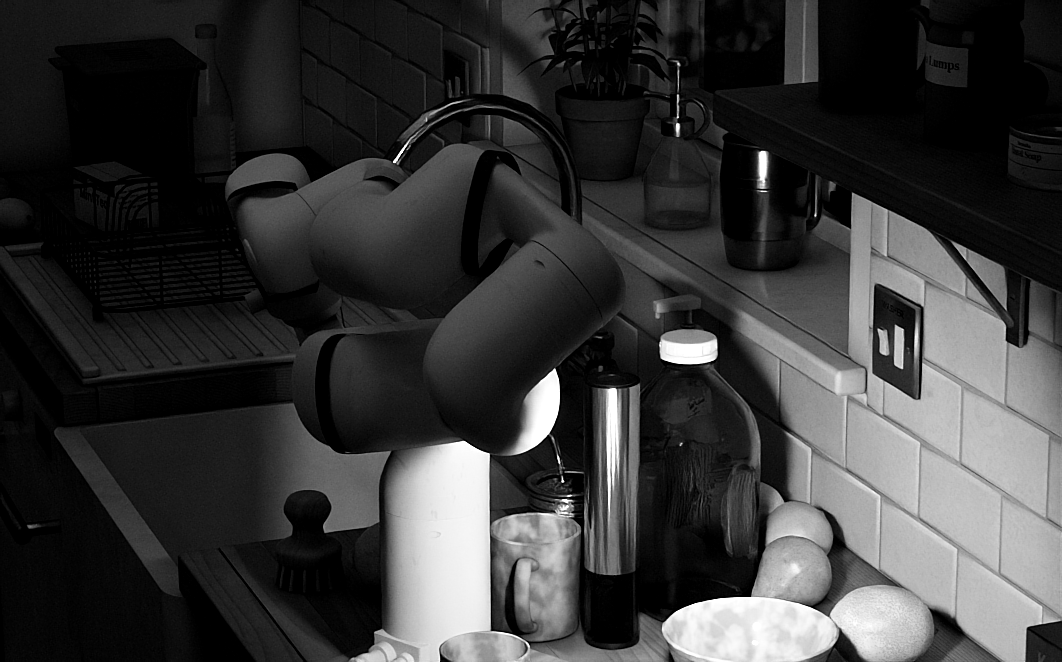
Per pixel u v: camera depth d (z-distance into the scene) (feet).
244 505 11.496
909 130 7.664
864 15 7.822
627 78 12.397
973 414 8.570
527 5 12.157
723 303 9.978
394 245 7.303
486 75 12.353
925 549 8.952
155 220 13.423
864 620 8.428
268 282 8.133
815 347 9.441
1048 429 8.167
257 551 9.510
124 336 11.722
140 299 12.283
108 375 11.261
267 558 9.448
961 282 8.560
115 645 10.448
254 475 11.480
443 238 7.325
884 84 7.880
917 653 8.466
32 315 12.109
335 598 9.108
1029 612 8.377
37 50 14.600
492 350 7.108
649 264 10.566
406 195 7.362
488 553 8.316
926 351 8.807
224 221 12.747
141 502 11.346
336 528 11.654
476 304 7.168
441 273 7.352
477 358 7.103
